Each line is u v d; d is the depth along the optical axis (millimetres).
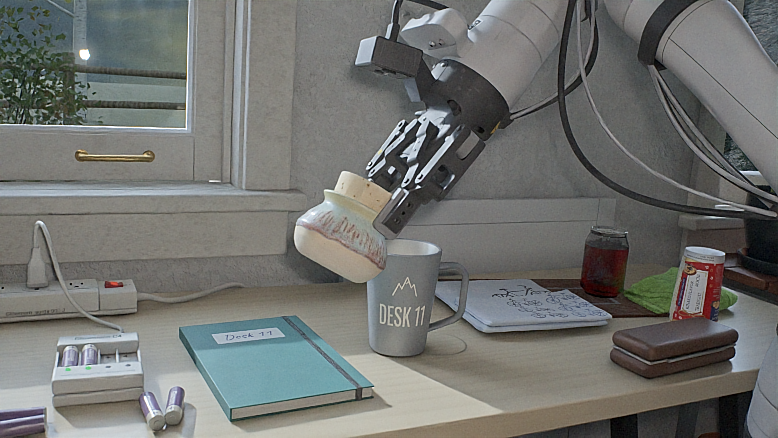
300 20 963
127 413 593
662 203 531
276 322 806
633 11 553
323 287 999
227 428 581
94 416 583
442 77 573
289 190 987
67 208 846
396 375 713
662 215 1319
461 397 671
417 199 547
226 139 1002
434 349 791
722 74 499
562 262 1218
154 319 824
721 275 877
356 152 1037
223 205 926
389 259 729
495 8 585
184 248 947
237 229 972
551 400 677
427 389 685
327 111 1006
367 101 1028
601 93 1201
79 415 582
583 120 1197
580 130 1198
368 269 553
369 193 557
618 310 967
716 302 879
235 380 645
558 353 802
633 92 1230
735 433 1027
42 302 784
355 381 661
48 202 836
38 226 789
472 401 664
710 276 870
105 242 903
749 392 1035
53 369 611
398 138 613
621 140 1241
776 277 1191
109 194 868
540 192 1190
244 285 977
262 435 574
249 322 800
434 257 740
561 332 874
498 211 1140
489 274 1130
